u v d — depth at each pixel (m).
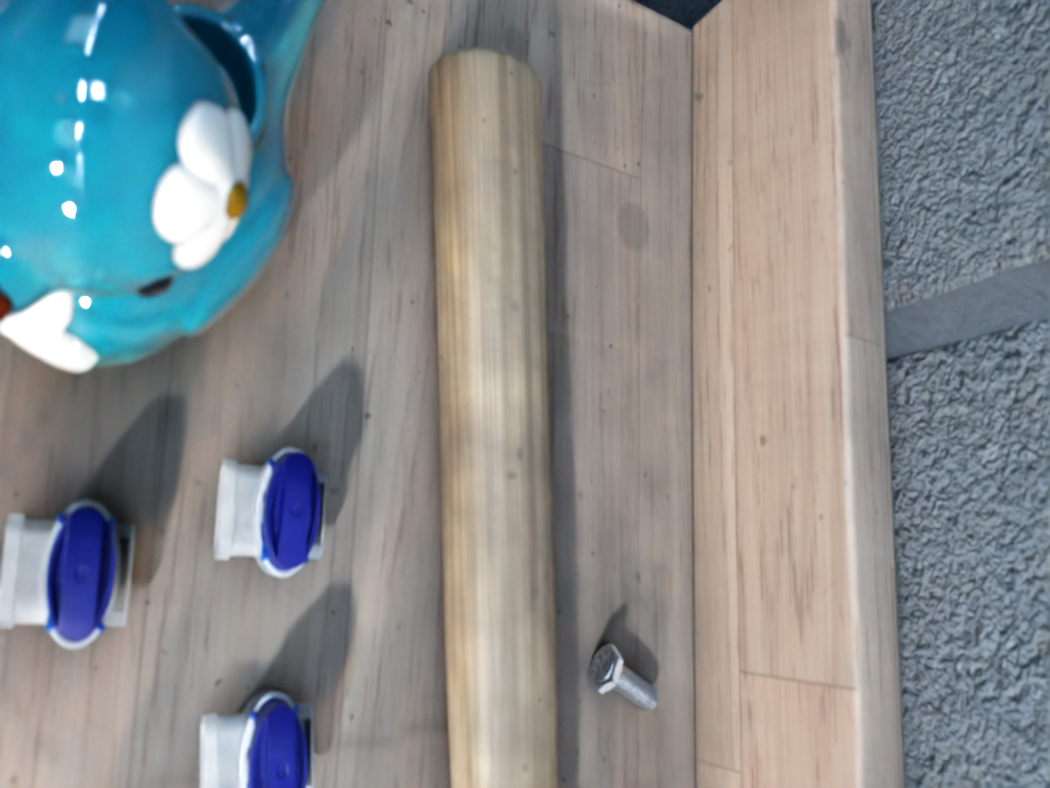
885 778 0.199
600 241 0.253
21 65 0.104
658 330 0.260
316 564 0.195
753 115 0.252
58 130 0.106
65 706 0.166
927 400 0.214
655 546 0.248
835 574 0.207
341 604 0.197
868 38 0.235
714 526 0.247
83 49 0.106
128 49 0.109
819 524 0.213
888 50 0.236
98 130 0.107
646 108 0.270
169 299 0.151
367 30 0.221
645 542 0.246
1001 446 0.196
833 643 0.206
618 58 0.266
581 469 0.238
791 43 0.241
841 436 0.210
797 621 0.216
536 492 0.202
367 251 0.212
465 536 0.195
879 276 0.223
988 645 0.193
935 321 0.216
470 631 0.192
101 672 0.170
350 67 0.217
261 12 0.153
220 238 0.125
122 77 0.108
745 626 0.232
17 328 0.146
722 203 0.260
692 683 0.248
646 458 0.251
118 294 0.124
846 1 0.232
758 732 0.224
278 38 0.155
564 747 0.223
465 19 0.237
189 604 0.180
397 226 0.218
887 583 0.209
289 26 0.155
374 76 0.220
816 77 0.231
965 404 0.205
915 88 0.227
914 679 0.208
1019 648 0.187
